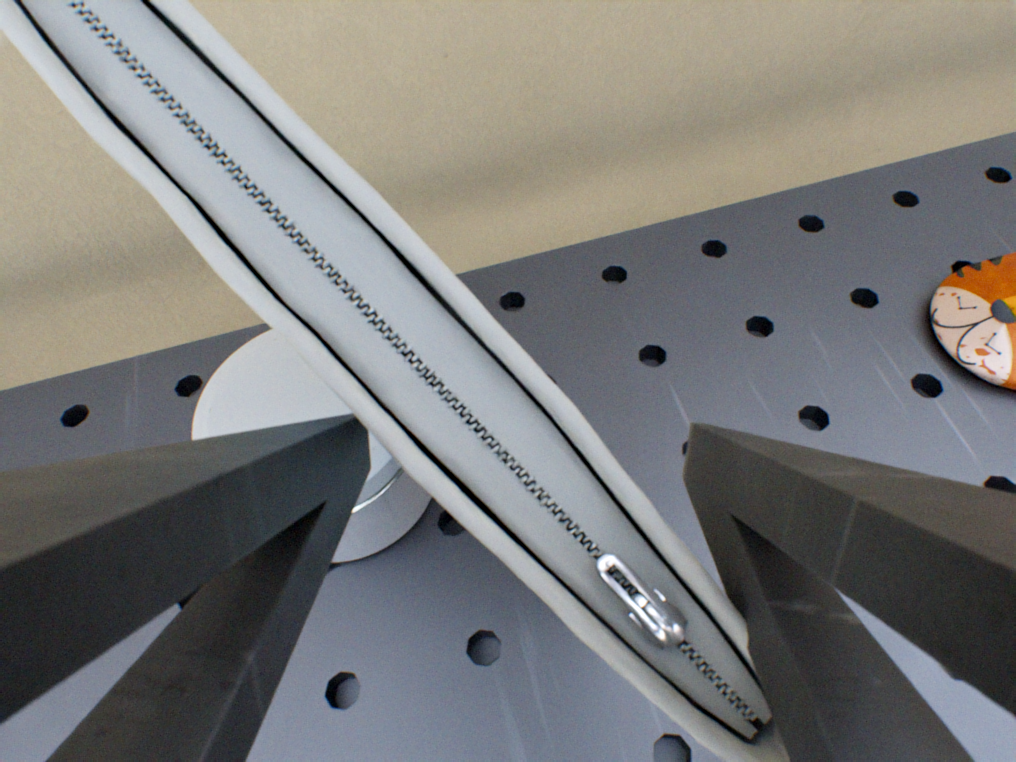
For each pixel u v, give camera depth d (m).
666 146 0.456
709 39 0.399
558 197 0.467
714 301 0.325
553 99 0.404
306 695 0.245
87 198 0.376
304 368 0.249
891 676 0.074
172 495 0.056
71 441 0.308
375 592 0.263
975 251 0.330
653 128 0.441
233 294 0.460
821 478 0.070
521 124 0.412
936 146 0.528
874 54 0.440
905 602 0.056
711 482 0.098
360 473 0.105
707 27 0.393
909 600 0.055
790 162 0.500
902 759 0.067
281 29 0.332
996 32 0.453
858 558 0.062
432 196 0.438
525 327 0.324
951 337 0.296
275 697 0.246
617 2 0.366
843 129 0.487
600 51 0.387
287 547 0.085
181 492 0.058
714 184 0.497
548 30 0.369
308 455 0.084
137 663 0.073
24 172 0.355
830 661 0.075
